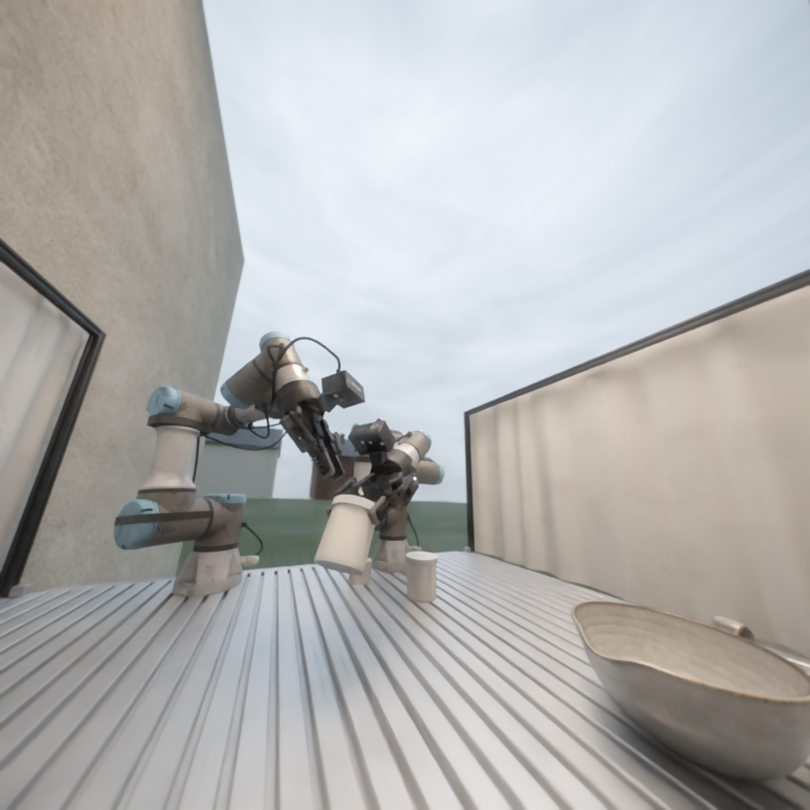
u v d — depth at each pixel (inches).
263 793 7.17
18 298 17.88
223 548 21.90
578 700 10.84
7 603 17.72
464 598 21.13
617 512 23.25
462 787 7.52
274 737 9.27
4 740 8.39
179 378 49.10
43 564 25.35
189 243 45.67
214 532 21.54
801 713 6.94
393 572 27.40
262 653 13.25
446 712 10.25
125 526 17.25
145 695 10.38
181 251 43.31
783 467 16.06
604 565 24.01
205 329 58.67
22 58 18.08
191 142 41.69
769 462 16.45
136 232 31.90
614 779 7.82
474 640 15.06
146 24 28.87
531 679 12.28
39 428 20.92
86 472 29.22
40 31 18.92
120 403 33.34
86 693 10.37
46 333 20.26
